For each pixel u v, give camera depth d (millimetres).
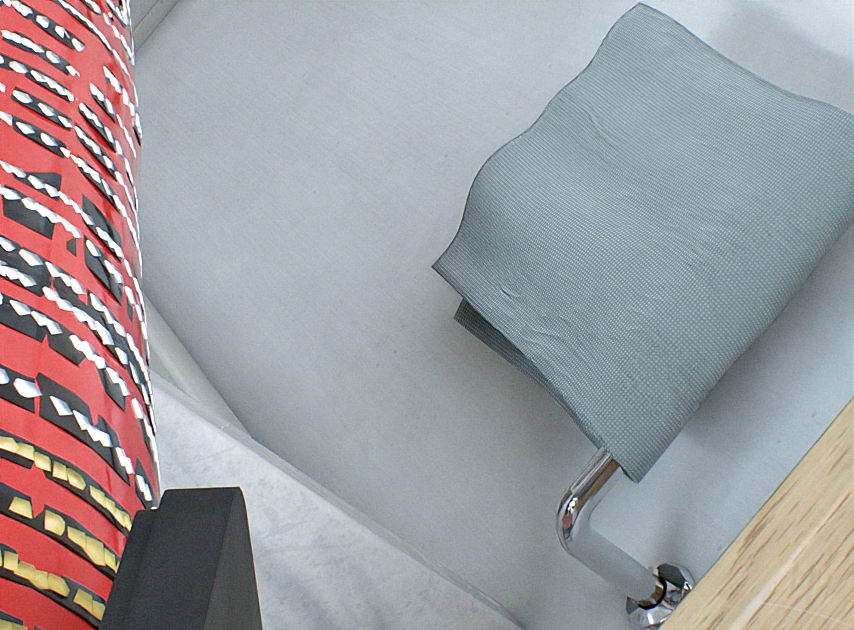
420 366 877
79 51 221
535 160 751
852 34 782
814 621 387
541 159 750
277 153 1132
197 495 111
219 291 1079
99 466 149
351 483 862
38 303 162
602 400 634
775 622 381
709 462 694
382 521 826
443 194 956
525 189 734
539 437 779
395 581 661
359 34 1148
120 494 150
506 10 1025
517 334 696
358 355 924
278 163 1123
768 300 618
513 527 757
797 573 378
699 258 637
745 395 701
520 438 788
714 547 665
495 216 741
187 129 1262
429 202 962
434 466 822
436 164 980
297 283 1015
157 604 99
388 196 998
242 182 1145
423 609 672
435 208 954
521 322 700
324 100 1128
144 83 1379
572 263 684
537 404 794
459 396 839
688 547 675
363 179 1030
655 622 658
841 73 772
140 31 1437
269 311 1020
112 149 211
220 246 1114
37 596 127
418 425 850
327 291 985
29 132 192
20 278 163
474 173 946
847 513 377
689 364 620
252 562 117
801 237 617
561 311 681
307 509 630
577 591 705
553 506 746
